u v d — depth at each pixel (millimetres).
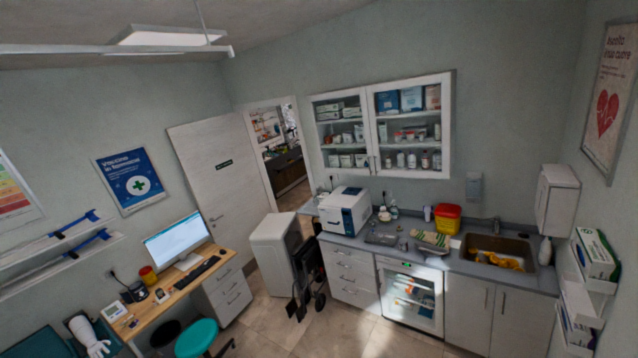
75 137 1908
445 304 1811
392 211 2272
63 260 1806
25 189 1712
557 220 1280
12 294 1525
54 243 1663
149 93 2307
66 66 1826
